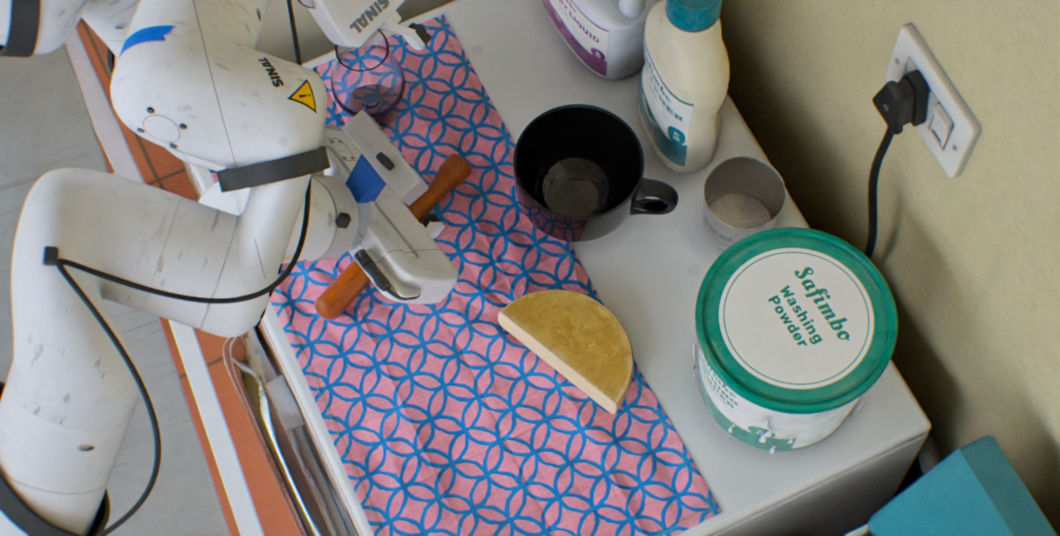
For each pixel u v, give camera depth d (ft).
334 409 5.611
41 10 4.359
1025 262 4.929
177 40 4.177
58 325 4.053
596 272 5.791
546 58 6.104
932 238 5.434
